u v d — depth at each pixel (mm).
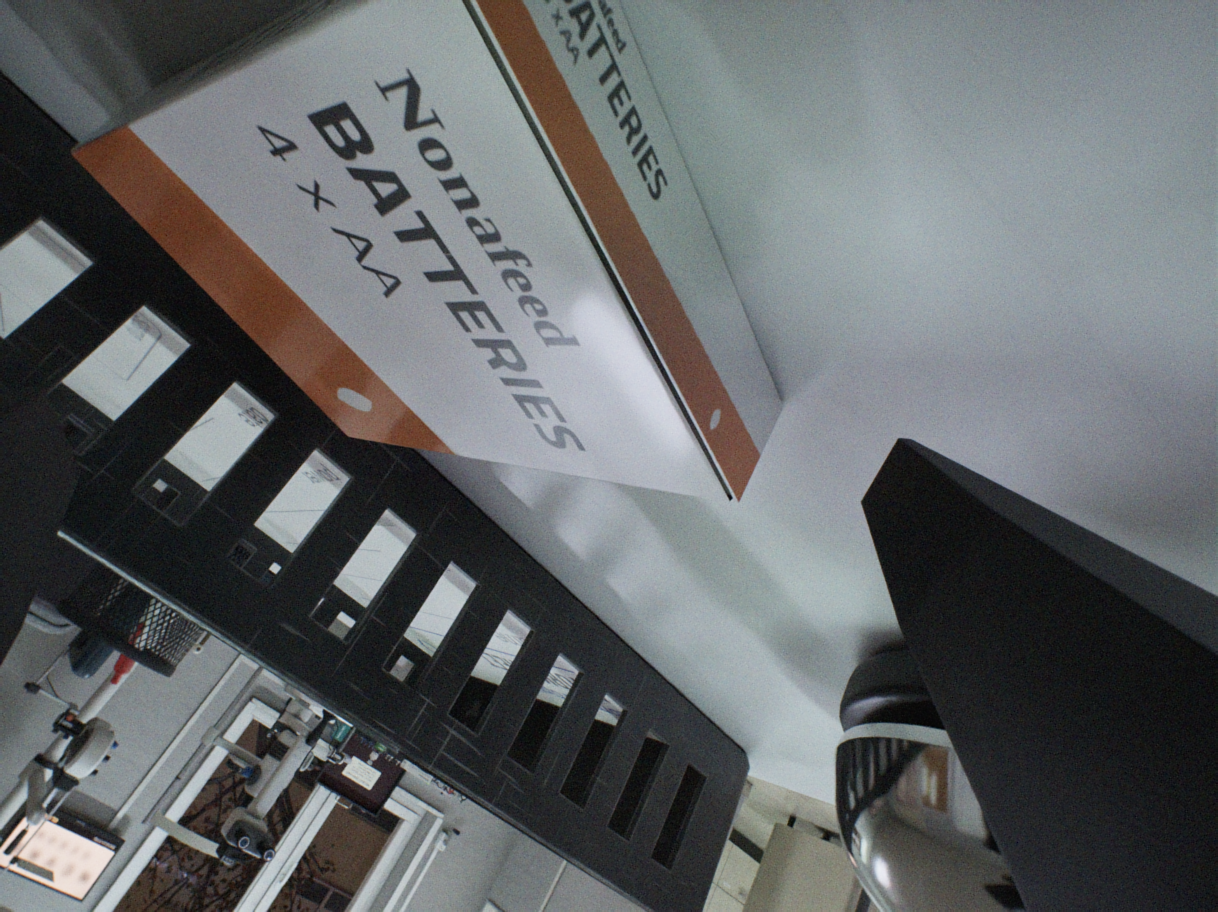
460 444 135
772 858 4038
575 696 233
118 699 3550
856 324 91
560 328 90
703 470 99
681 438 95
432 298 99
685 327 87
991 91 63
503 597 218
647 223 80
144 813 3582
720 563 164
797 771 272
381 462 197
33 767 3153
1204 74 55
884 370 94
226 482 172
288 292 121
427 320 105
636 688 250
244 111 87
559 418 108
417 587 201
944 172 71
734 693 235
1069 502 96
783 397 109
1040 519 65
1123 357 76
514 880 4582
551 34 66
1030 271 74
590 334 87
